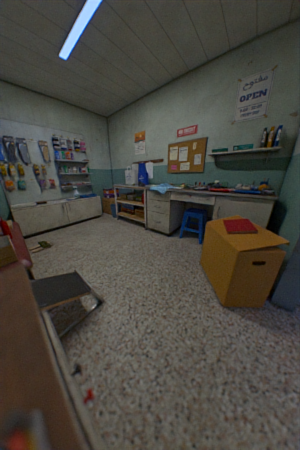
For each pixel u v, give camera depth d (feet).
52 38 3.878
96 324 2.666
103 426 1.487
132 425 1.497
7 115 5.832
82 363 2.073
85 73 5.441
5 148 5.974
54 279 2.810
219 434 1.412
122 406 1.645
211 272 3.622
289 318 2.653
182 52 4.566
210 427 1.465
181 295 3.308
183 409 1.612
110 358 2.139
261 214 3.714
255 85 4.296
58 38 3.895
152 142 7.693
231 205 4.176
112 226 7.986
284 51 3.671
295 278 2.605
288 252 2.756
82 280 3.000
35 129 6.695
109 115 9.516
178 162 6.892
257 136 4.638
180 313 2.866
